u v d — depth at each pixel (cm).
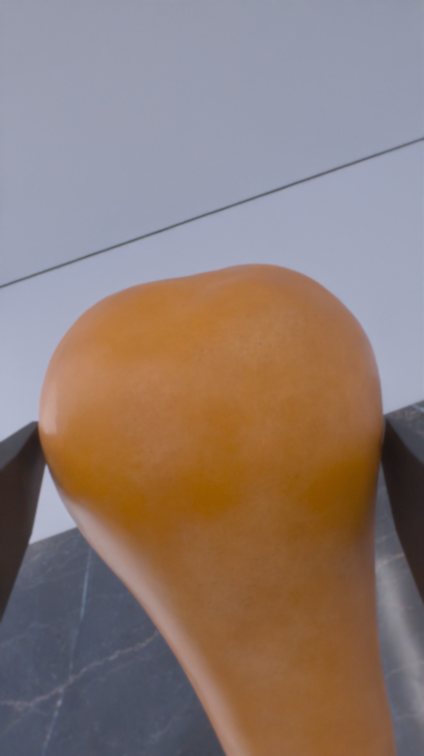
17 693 31.0
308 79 30.7
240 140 33.2
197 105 29.8
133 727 30.2
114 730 30.2
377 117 35.5
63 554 32.9
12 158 28.9
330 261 37.0
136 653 31.2
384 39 30.0
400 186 38.1
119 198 34.2
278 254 37.4
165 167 33.2
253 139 33.5
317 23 27.7
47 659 31.4
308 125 34.0
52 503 33.9
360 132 36.2
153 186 34.3
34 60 24.5
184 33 25.8
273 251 37.5
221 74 28.5
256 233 37.9
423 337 35.1
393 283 36.3
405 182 38.2
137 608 31.8
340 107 33.5
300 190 38.6
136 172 32.7
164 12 24.5
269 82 30.0
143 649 31.2
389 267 36.6
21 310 37.5
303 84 30.9
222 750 29.6
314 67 30.1
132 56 25.9
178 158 32.9
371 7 27.9
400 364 34.8
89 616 31.9
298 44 28.4
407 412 33.8
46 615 32.1
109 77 26.5
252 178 36.8
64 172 30.9
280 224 38.0
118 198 34.2
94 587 32.3
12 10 22.3
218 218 38.4
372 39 29.7
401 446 11.4
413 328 35.3
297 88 31.1
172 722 30.1
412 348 35.0
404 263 36.6
